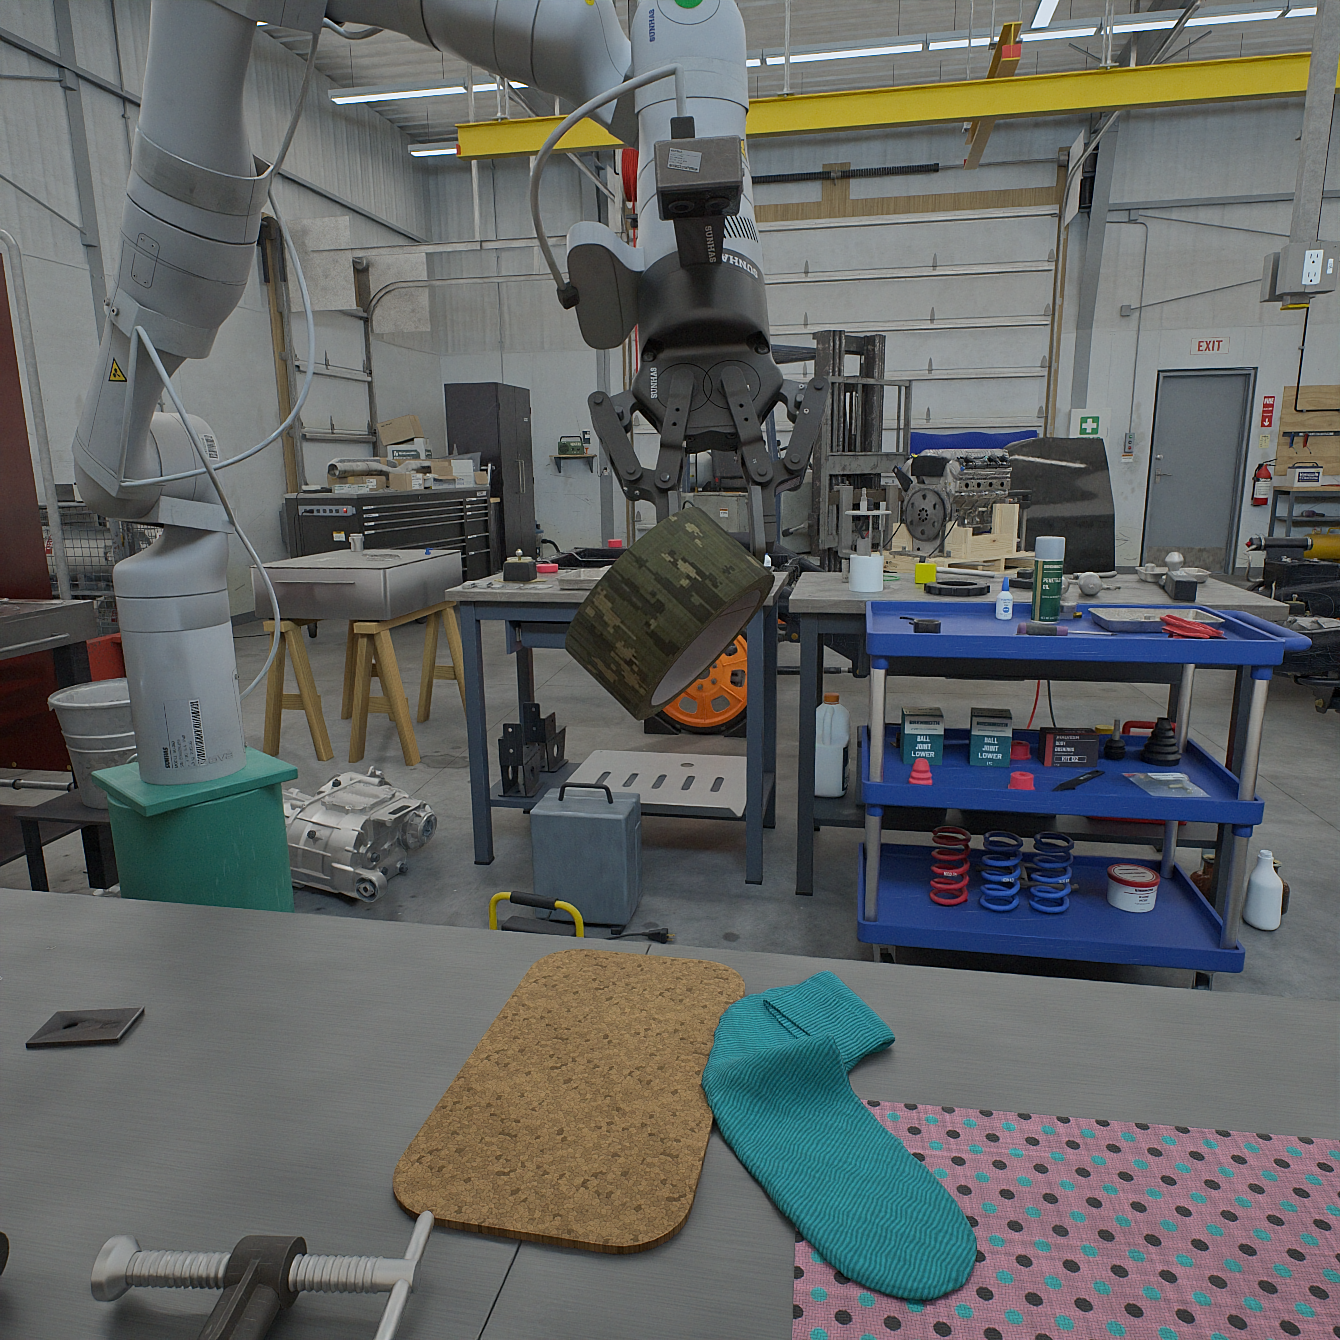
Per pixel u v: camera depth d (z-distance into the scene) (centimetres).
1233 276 927.7
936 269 968.7
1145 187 926.1
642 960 61.3
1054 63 849.0
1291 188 903.5
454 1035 54.2
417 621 743.6
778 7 737.2
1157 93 428.2
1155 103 427.7
